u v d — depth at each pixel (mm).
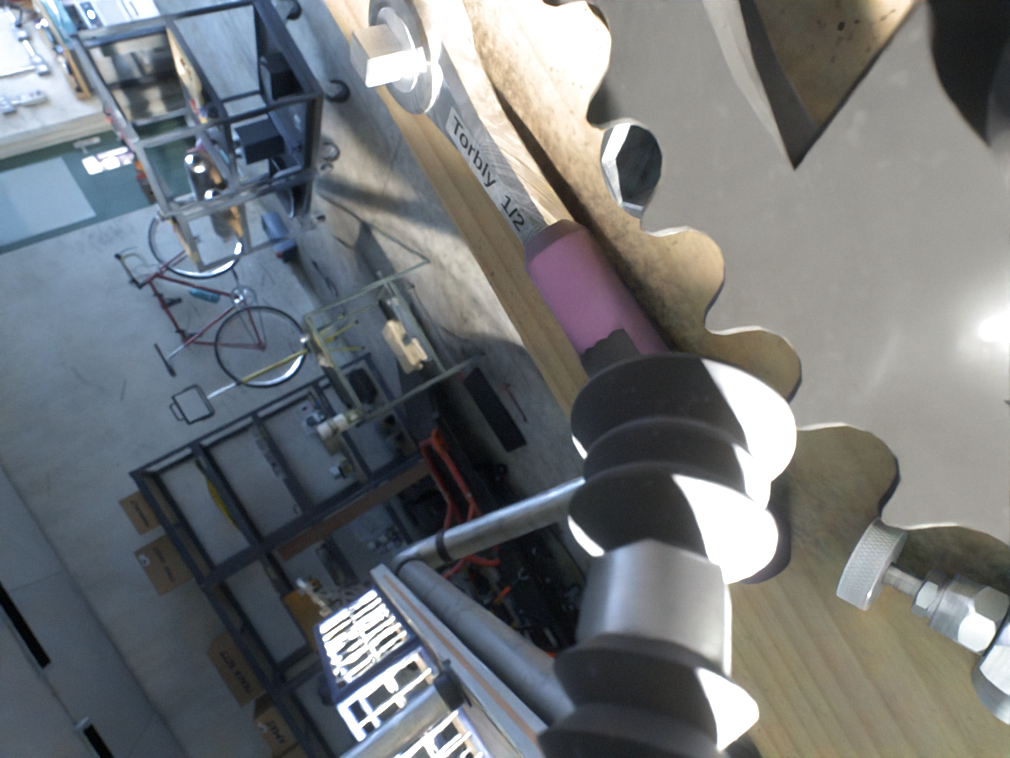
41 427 3911
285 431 4524
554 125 187
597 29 154
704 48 56
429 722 518
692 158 63
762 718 274
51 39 4137
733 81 55
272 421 4500
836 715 222
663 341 182
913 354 54
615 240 191
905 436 59
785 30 117
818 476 169
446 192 270
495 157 189
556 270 184
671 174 67
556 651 3276
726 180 61
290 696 4189
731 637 259
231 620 3632
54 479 3887
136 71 4562
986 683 135
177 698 3936
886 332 55
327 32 2223
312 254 4240
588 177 186
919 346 53
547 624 3085
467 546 895
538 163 204
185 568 3729
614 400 59
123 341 4196
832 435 158
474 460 3474
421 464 4160
